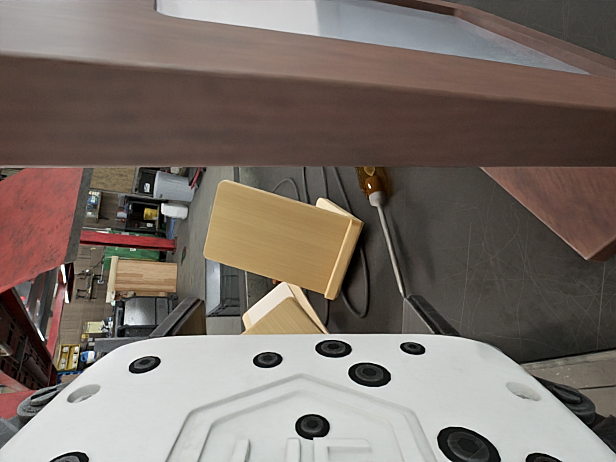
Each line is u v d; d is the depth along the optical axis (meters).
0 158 0.051
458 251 0.226
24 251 1.071
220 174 4.218
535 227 0.186
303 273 0.326
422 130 0.071
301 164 0.068
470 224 0.221
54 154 0.053
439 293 0.235
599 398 0.816
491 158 0.083
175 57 0.052
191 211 5.578
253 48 0.063
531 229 0.188
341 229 0.311
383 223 0.273
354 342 0.079
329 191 0.374
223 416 0.055
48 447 0.051
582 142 0.089
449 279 0.230
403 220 0.273
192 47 0.057
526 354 0.182
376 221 0.301
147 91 0.051
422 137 0.072
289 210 0.310
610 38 0.165
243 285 0.548
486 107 0.072
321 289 0.329
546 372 0.920
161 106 0.053
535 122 0.079
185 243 5.712
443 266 0.235
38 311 3.621
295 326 0.302
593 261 0.162
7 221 1.187
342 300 0.331
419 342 0.079
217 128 0.058
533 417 0.056
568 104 0.078
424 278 0.248
